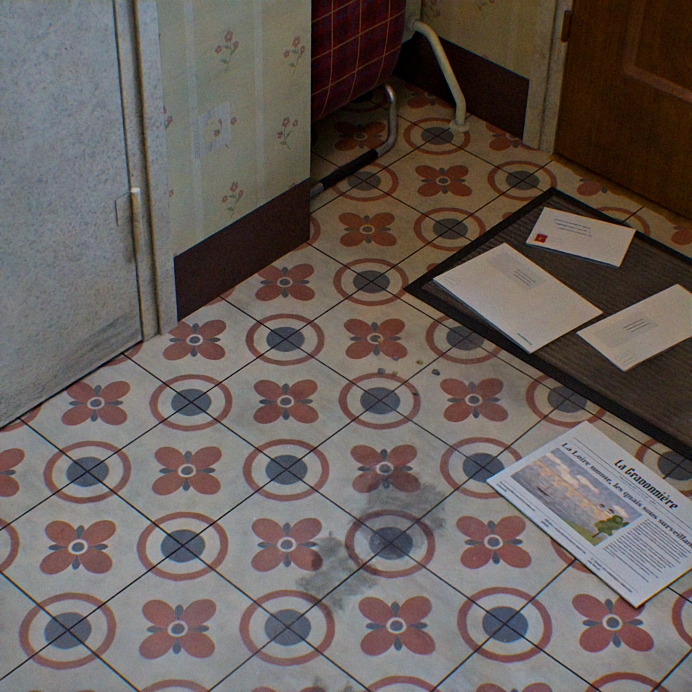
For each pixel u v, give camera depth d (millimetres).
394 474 2228
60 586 2061
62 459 2236
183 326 2460
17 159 2039
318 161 2808
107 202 2211
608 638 2016
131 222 2270
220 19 2204
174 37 2151
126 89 2129
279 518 2160
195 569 2088
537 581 2085
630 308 2501
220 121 2311
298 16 2331
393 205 2713
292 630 2015
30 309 2196
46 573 2078
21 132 2022
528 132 2840
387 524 2156
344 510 2174
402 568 2097
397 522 2159
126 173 2211
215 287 2498
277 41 2322
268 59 2326
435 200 2726
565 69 2716
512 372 2395
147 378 2368
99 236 2232
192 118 2260
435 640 2008
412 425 2303
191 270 2430
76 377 2344
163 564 2093
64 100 2053
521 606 2052
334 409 2325
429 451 2264
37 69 1991
